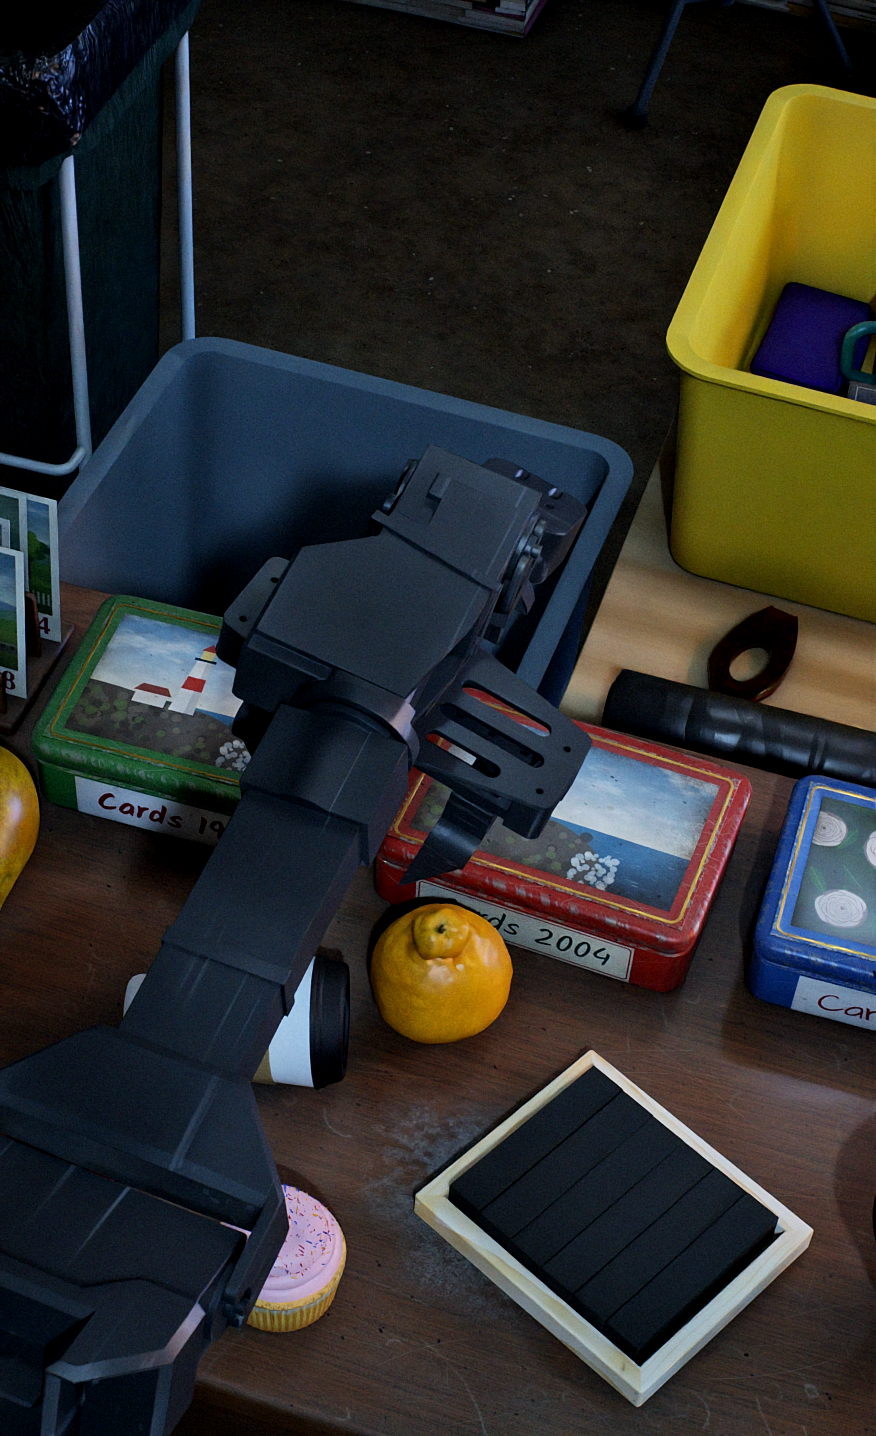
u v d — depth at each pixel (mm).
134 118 2057
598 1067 1145
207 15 3310
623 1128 1109
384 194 3011
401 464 2058
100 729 1234
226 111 3134
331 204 2990
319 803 748
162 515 2076
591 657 1682
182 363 2032
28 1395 613
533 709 923
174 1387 624
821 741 1565
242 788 758
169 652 1275
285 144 3083
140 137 2089
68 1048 696
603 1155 1098
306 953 733
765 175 1795
